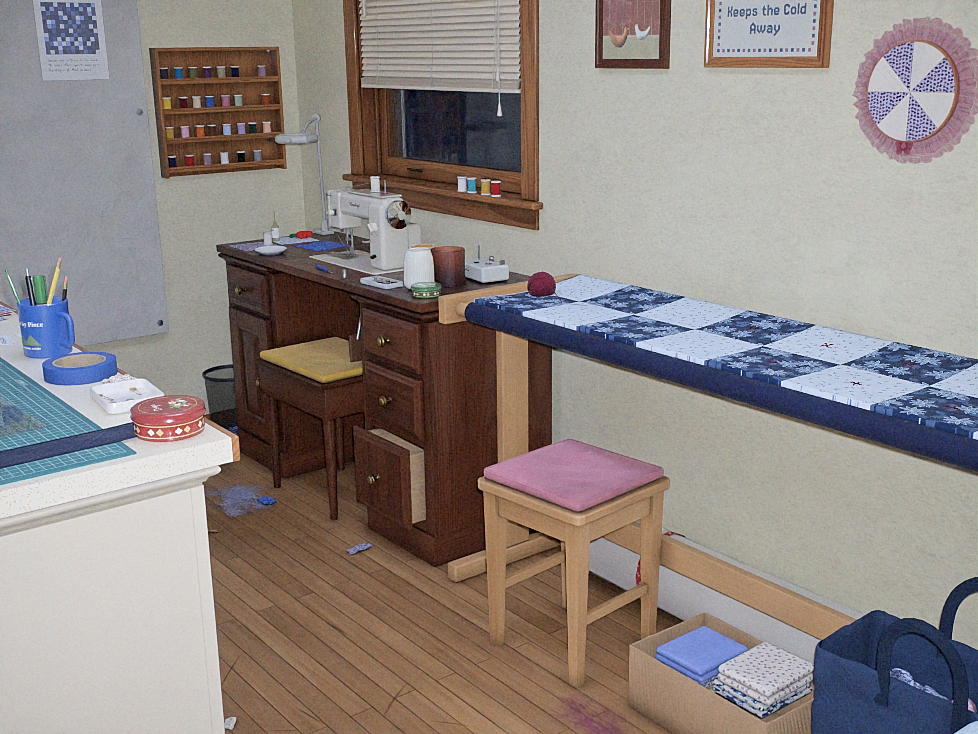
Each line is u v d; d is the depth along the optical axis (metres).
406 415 3.125
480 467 3.206
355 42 3.868
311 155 4.272
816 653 2.093
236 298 3.867
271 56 4.168
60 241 3.811
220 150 4.125
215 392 4.325
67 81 3.719
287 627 2.864
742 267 2.721
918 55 2.247
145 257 4.002
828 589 2.691
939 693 2.141
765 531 2.814
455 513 3.185
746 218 2.685
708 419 2.898
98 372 1.801
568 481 2.553
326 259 3.586
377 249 3.385
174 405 1.554
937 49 2.214
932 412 1.932
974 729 0.938
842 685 2.060
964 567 2.395
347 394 3.428
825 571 2.689
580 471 2.615
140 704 1.565
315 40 4.098
